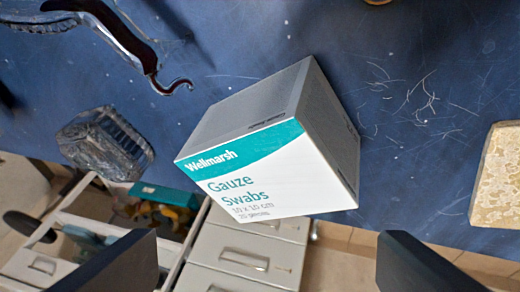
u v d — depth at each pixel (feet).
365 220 1.084
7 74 1.078
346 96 0.731
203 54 0.765
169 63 0.819
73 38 0.856
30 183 7.007
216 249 4.284
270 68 0.737
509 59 0.568
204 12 0.681
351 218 1.101
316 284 5.454
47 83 1.047
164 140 1.089
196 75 0.822
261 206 0.755
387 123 0.753
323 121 0.615
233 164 0.660
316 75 0.658
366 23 0.596
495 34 0.545
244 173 0.673
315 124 0.576
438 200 0.900
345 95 0.730
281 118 0.533
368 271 5.572
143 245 0.288
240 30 0.687
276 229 4.407
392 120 0.743
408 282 0.236
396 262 0.258
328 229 5.874
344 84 0.709
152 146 1.140
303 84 0.586
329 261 5.758
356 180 0.681
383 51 0.626
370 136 0.799
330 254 5.861
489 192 0.777
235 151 0.625
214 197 0.792
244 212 0.804
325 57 0.674
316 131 0.570
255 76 0.767
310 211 0.706
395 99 0.698
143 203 5.855
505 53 0.563
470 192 0.839
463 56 0.588
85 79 0.971
